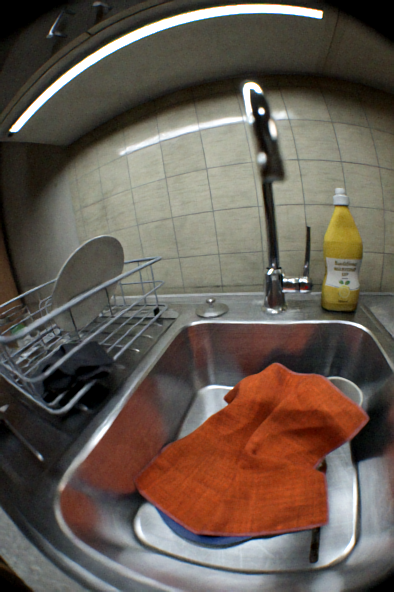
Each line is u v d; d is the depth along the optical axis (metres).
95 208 0.510
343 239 0.273
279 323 0.338
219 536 0.140
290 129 0.288
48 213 0.586
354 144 0.248
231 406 0.290
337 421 0.194
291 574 0.063
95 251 0.319
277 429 0.259
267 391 0.278
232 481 0.213
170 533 0.156
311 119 0.259
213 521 0.154
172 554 0.124
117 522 0.144
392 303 0.312
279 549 0.109
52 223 0.598
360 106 0.186
